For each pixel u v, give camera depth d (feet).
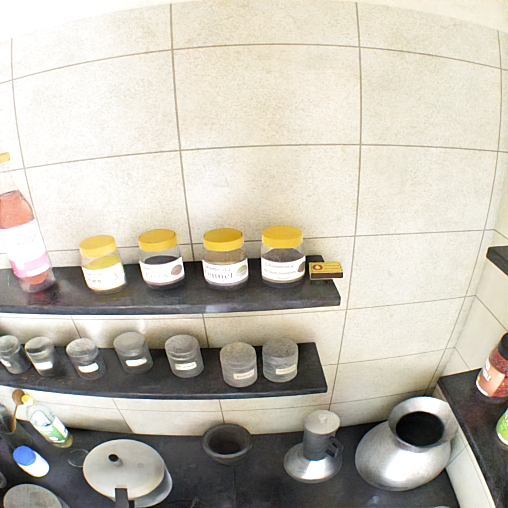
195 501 2.585
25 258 1.920
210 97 1.895
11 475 2.538
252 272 2.221
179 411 3.208
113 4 1.577
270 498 2.655
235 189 2.170
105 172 2.071
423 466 2.256
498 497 1.093
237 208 2.229
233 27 1.695
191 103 1.906
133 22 1.635
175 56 1.763
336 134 2.028
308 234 2.336
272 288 2.047
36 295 2.007
